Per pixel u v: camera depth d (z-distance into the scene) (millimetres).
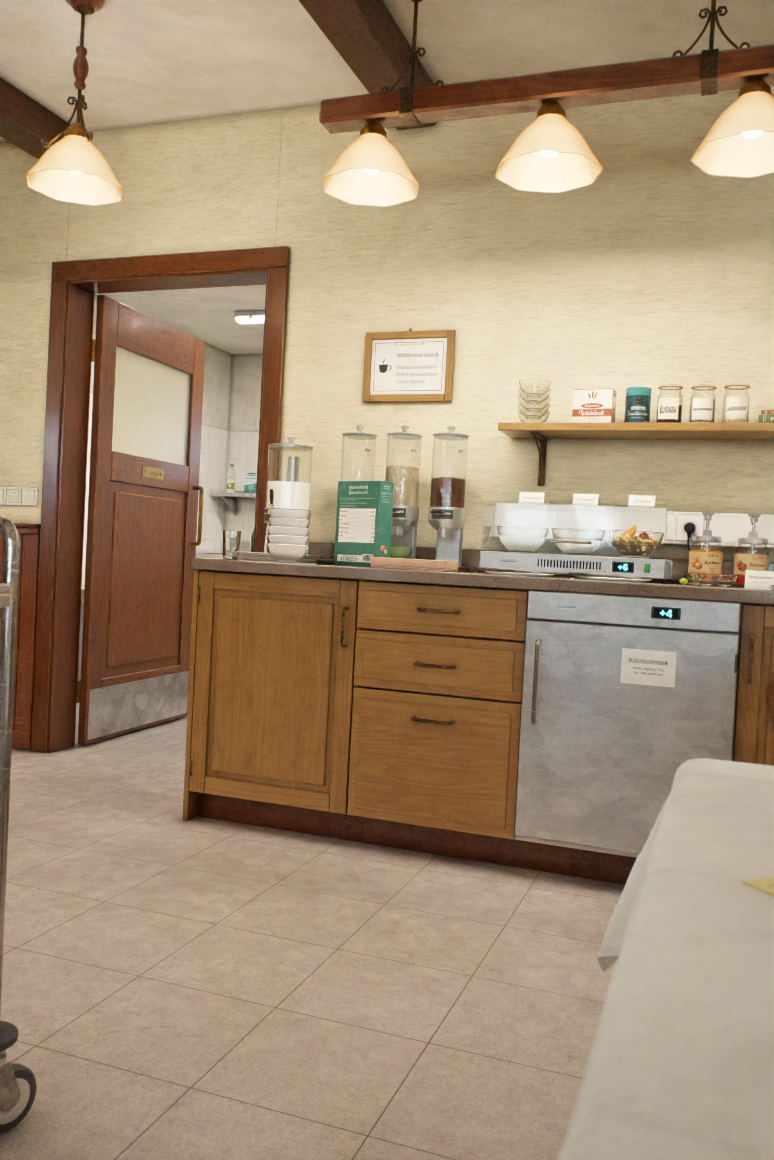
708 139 2566
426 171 3648
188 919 2435
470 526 3595
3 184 4325
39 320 4261
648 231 3372
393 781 3040
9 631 1481
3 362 4329
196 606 3283
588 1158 313
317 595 3131
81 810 3366
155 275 4043
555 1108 1673
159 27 3297
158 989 2044
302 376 3827
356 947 2315
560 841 2840
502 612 2919
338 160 2939
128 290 4265
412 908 2590
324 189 3041
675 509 3345
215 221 3958
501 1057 1836
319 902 2599
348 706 3095
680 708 2723
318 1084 1711
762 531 3191
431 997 2072
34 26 3331
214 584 3260
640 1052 381
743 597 2666
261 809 3283
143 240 4076
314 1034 1887
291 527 3185
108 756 4231
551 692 2847
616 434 3292
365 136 2956
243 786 3225
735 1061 378
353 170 3087
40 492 4263
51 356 4213
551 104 2784
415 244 3664
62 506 4228
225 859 2917
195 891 2634
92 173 3012
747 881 594
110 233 4132
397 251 3689
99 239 4152
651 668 2749
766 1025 409
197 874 2771
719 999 432
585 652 2813
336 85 3643
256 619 3207
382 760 3052
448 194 3619
